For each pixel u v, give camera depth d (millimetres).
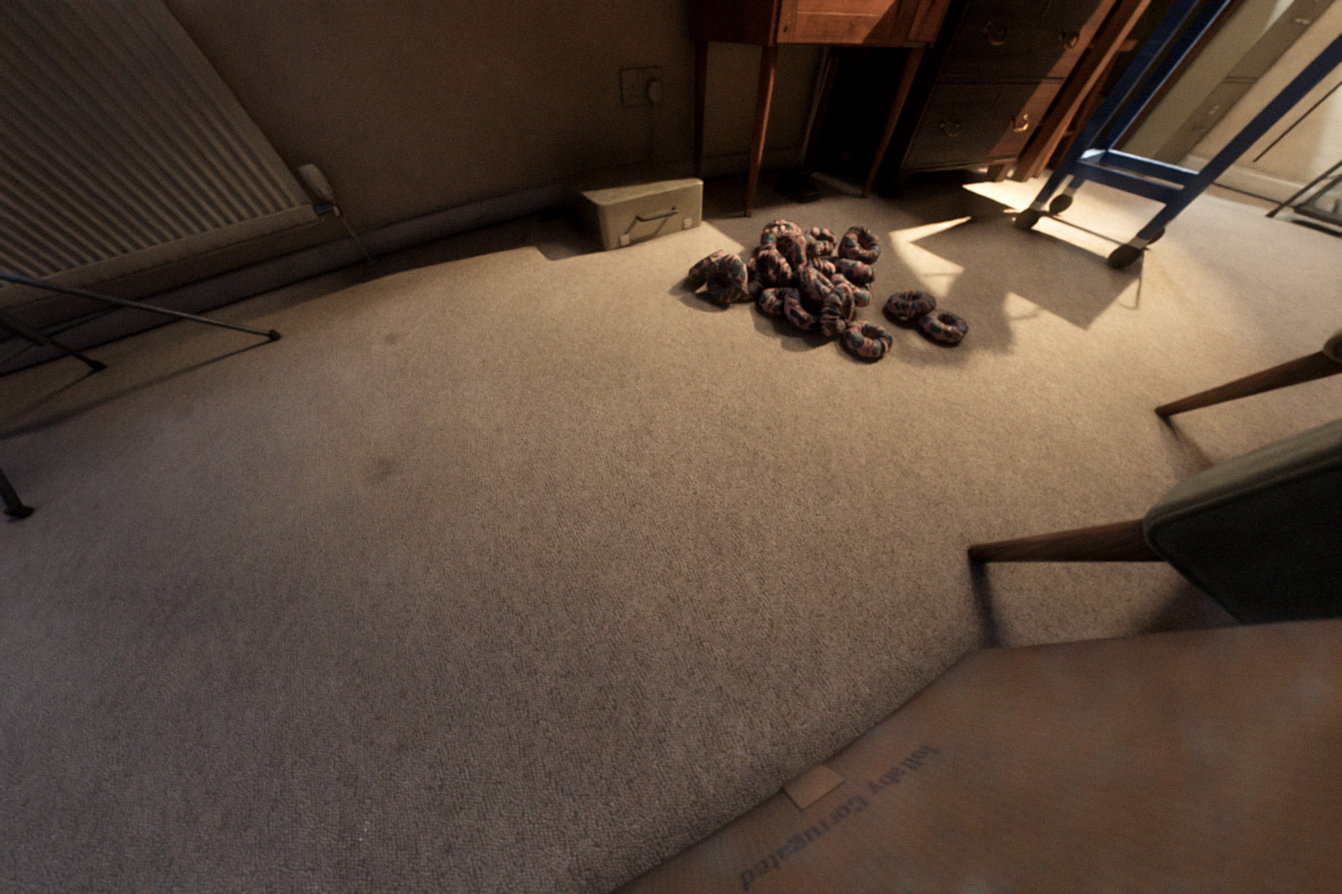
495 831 300
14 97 499
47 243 631
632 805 312
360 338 753
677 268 856
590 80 895
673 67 944
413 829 299
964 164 1167
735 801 312
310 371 695
